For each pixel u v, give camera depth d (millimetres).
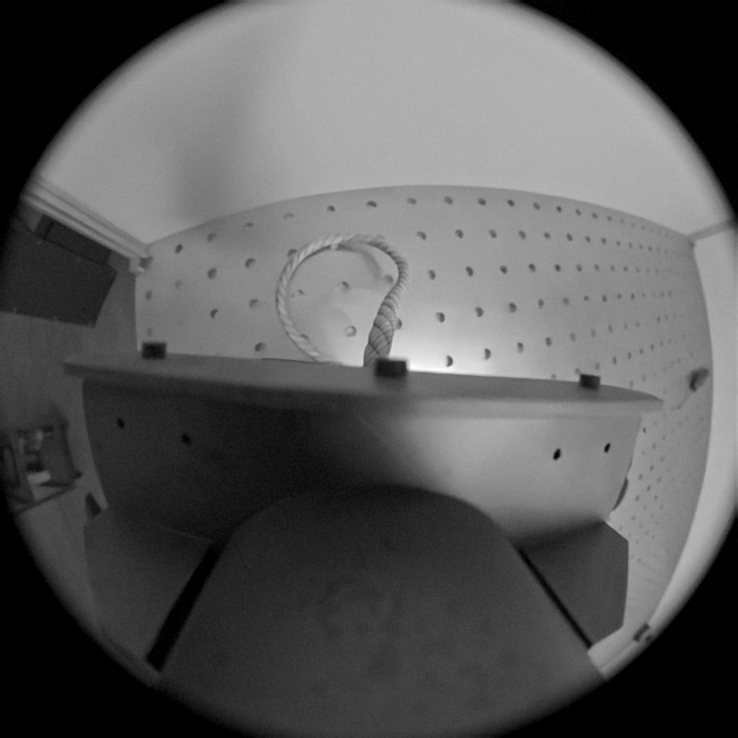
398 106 165
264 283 283
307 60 104
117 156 116
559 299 317
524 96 140
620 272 333
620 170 217
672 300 355
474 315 304
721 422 346
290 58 99
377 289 294
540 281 314
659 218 330
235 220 279
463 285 303
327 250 290
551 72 103
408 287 194
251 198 260
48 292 603
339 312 290
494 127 189
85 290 833
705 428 381
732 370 308
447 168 265
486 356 316
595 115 136
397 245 297
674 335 353
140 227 225
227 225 278
